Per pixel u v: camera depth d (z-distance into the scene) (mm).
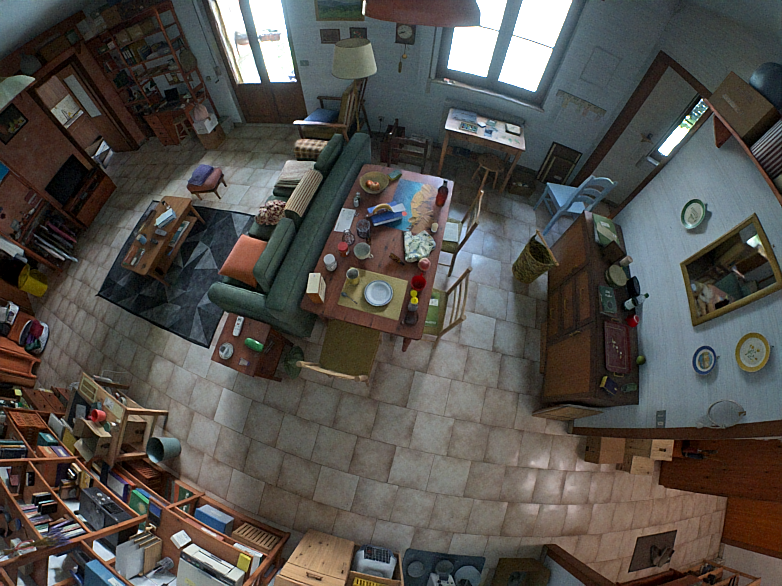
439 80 2479
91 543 587
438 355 2338
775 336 550
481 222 2912
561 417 2009
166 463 1780
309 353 2288
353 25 2016
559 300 2190
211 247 2641
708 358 932
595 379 1451
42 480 637
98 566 486
